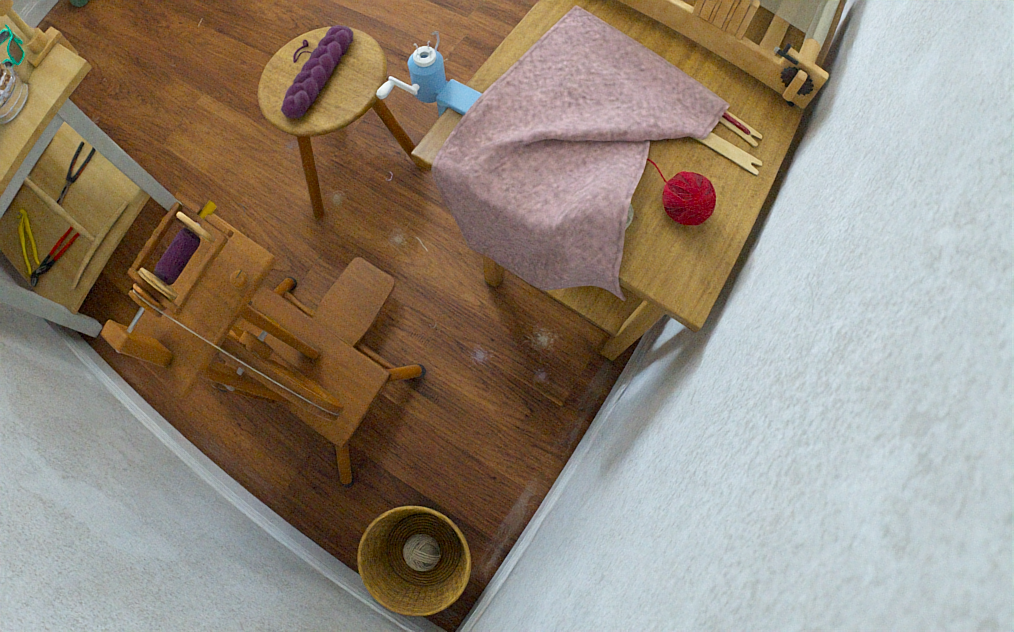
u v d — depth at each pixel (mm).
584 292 1377
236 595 914
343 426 1353
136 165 1377
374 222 1643
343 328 1474
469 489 1494
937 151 349
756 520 361
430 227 1640
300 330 1400
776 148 889
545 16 939
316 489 1490
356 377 1378
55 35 943
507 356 1566
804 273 557
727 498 434
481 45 1774
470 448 1516
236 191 1667
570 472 1389
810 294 507
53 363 1222
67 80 932
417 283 1606
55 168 1514
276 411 1531
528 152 876
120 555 745
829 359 391
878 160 480
